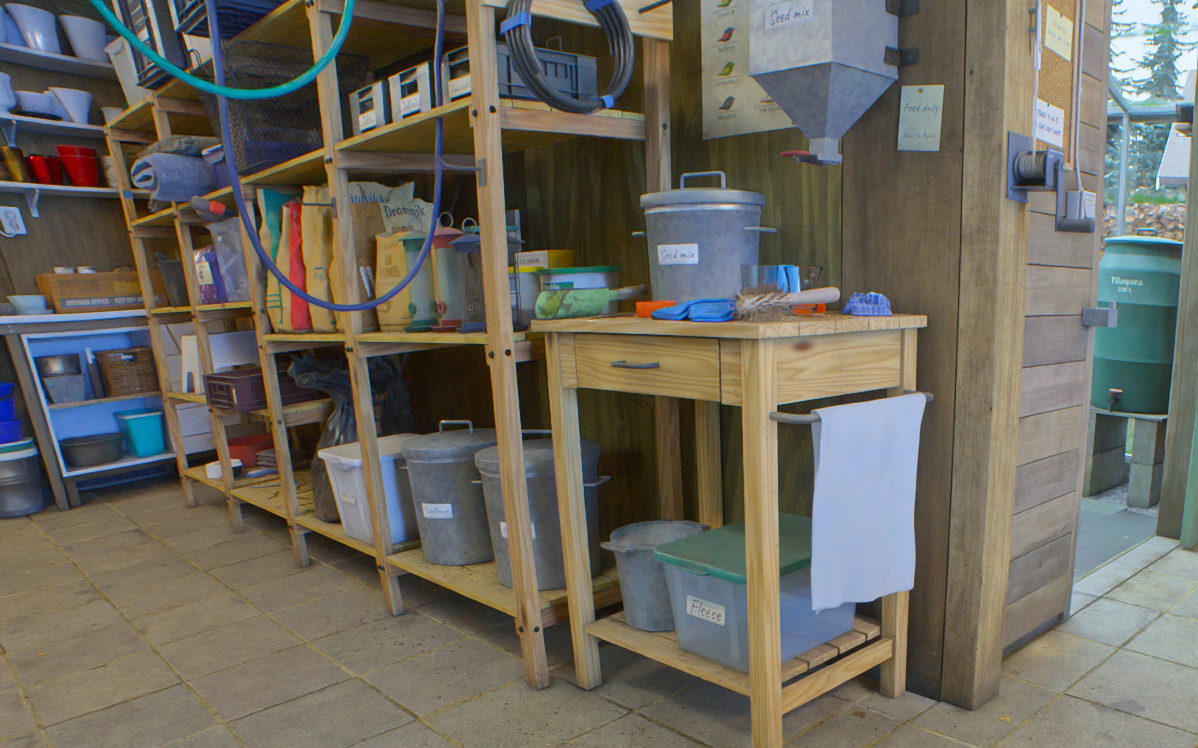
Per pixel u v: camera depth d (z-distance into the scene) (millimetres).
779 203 1962
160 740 1872
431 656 2334
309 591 2818
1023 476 2172
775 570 1675
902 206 1774
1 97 3594
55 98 3854
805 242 1953
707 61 1953
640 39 2058
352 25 2077
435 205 1838
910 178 1741
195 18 2154
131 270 4101
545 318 1804
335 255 2330
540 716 2030
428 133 1963
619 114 1941
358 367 2315
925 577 2036
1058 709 2076
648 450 2500
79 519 3813
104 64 3837
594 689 2163
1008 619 2300
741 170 1998
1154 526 3539
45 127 3812
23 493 3892
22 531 3626
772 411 1560
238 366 4055
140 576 2993
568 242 2455
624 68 1764
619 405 2522
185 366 3582
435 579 2349
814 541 1630
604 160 2266
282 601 2731
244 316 3275
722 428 2293
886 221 1809
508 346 1847
